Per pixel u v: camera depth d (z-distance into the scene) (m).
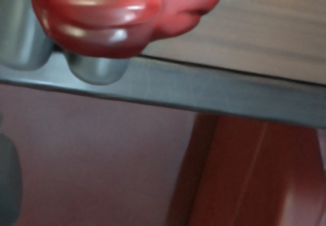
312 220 0.524
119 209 0.671
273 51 0.281
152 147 0.642
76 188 0.648
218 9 0.267
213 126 0.643
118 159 0.641
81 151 0.628
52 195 0.647
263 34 0.276
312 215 0.522
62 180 0.640
